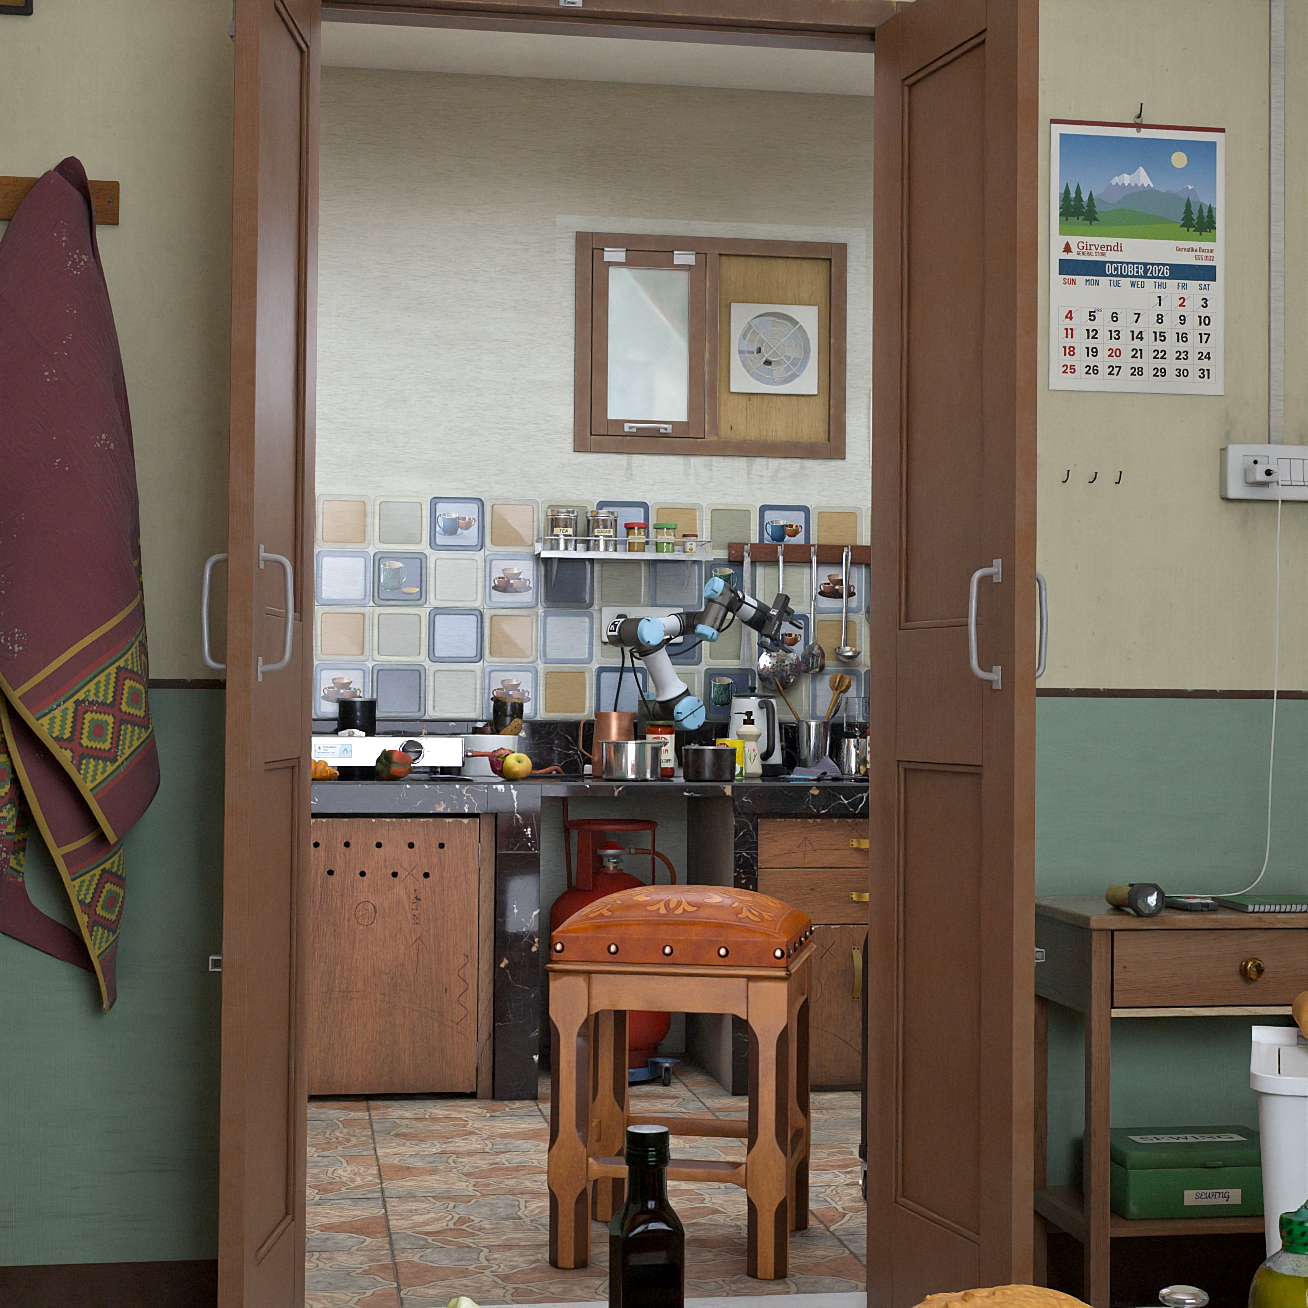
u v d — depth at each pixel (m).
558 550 5.860
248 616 2.836
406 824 5.247
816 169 6.122
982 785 3.086
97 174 3.286
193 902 3.284
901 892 3.339
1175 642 3.546
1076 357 3.526
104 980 3.166
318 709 5.860
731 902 3.755
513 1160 4.570
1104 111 3.547
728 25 3.477
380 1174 4.425
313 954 5.205
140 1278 3.259
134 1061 3.265
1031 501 3.015
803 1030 3.990
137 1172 3.262
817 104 6.127
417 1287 3.575
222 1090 2.822
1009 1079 2.996
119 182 3.291
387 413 5.914
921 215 3.324
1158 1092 3.524
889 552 3.386
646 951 3.687
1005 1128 3.005
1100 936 3.188
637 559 6.009
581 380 5.993
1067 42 3.539
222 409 3.308
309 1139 4.769
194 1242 3.273
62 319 3.133
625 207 6.032
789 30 3.494
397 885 5.241
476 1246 3.848
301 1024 3.230
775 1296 3.528
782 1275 3.646
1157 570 3.544
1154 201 3.553
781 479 6.086
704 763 5.387
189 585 3.294
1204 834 3.546
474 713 5.928
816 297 6.126
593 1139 3.755
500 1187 4.315
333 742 5.410
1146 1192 3.243
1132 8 3.558
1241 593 3.566
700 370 6.047
